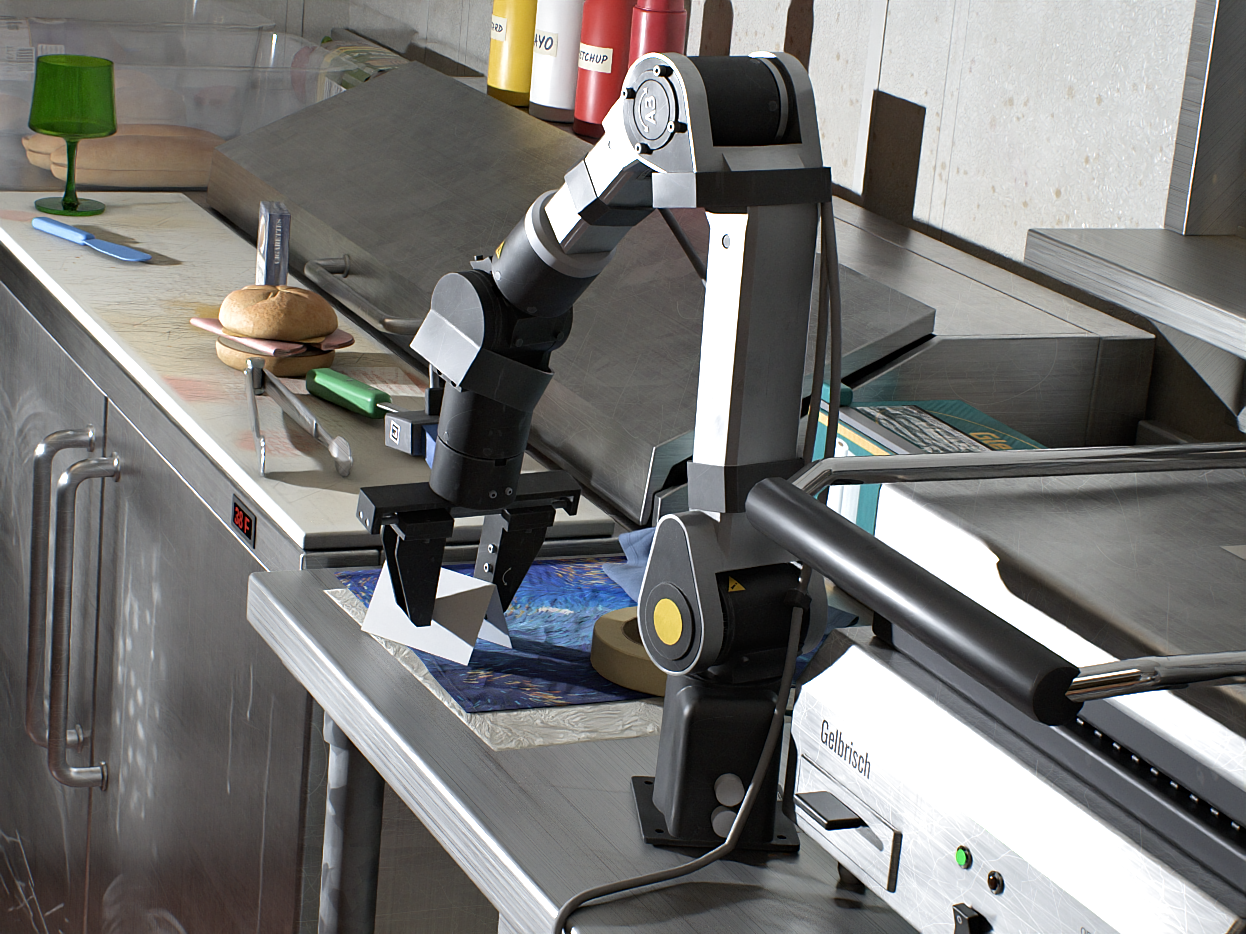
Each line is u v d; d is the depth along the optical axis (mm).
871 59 2695
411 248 2674
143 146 3240
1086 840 1319
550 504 1850
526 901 1533
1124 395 2273
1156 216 2286
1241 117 2223
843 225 2600
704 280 1653
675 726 1605
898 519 1501
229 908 2259
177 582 2366
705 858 1557
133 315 2597
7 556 2970
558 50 2994
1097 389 2261
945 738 1432
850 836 1493
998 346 2210
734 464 1561
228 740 2245
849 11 2735
